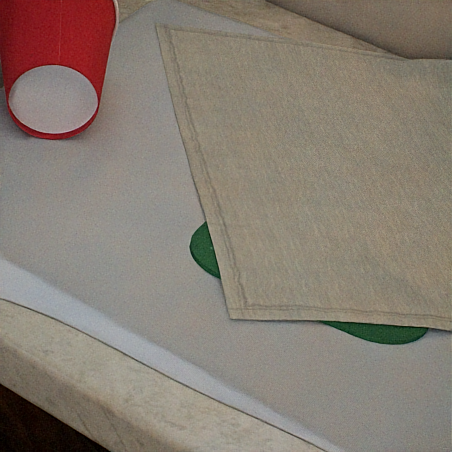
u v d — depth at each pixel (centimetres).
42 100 69.4
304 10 97.4
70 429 57.2
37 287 57.7
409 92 86.3
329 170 73.1
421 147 79.0
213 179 69.7
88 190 66.4
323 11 96.5
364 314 60.5
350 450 52.0
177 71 81.8
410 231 68.6
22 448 59.6
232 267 61.8
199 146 73.1
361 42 93.4
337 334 59.2
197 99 78.7
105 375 53.2
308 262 63.6
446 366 58.7
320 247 65.2
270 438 51.8
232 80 82.3
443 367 58.6
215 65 83.9
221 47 86.8
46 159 68.4
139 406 51.9
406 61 89.5
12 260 59.2
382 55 91.6
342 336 59.2
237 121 77.0
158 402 52.4
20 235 61.3
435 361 58.9
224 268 61.6
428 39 92.5
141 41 85.2
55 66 68.0
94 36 70.7
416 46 93.3
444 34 91.7
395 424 54.1
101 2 73.5
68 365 53.3
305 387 55.1
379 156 76.4
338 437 52.5
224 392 53.7
